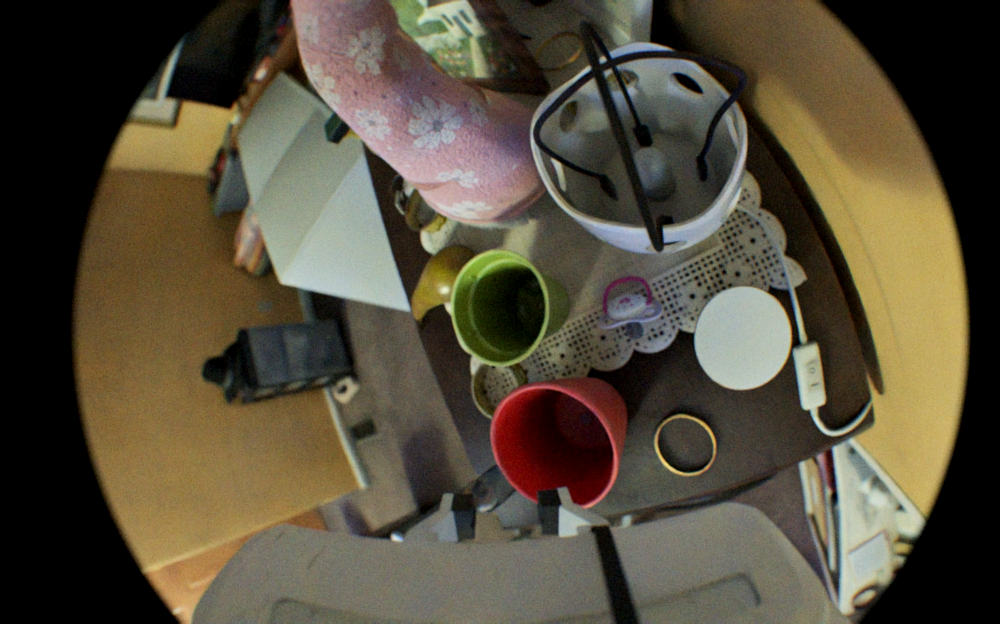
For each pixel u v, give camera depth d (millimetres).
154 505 774
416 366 1556
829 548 518
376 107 131
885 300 154
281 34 881
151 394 977
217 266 1536
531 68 270
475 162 212
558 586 79
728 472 259
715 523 96
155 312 1105
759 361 204
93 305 746
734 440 256
